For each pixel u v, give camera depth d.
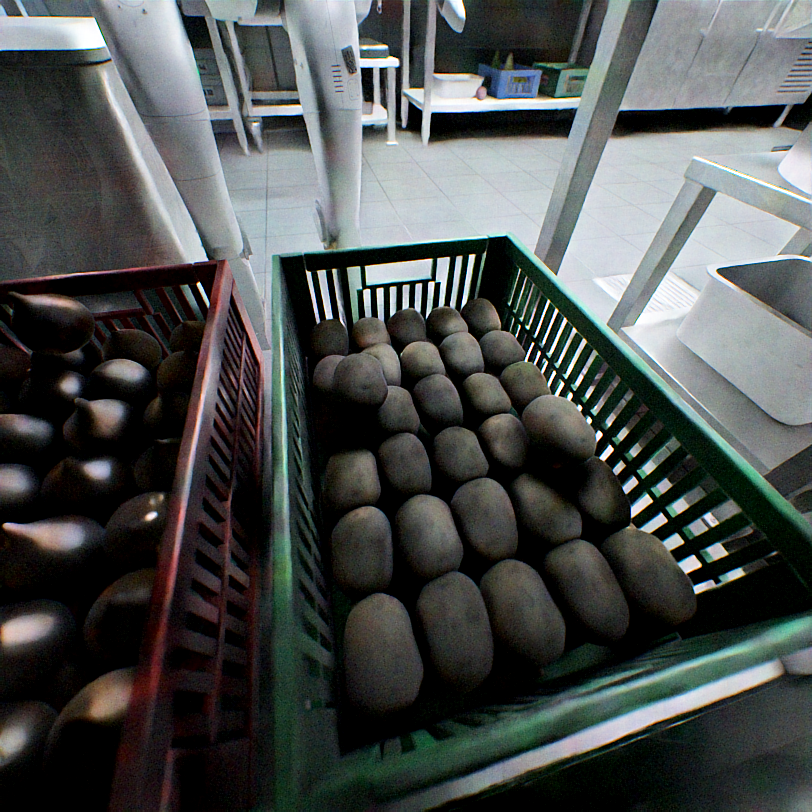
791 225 1.642
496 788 0.437
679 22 2.236
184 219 0.716
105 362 0.440
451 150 2.381
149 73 0.440
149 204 0.599
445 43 2.563
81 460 0.339
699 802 0.259
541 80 2.589
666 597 0.304
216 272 0.472
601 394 0.423
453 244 0.550
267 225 1.554
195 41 2.272
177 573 0.229
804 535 0.249
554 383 0.507
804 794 0.229
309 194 1.808
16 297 0.374
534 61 2.762
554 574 0.326
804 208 0.466
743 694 0.499
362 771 0.174
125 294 0.695
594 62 0.458
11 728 0.225
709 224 1.635
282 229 1.530
